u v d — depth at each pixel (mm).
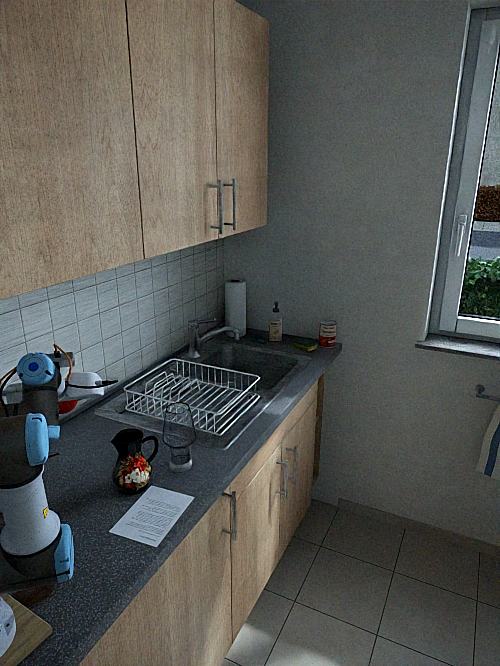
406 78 1788
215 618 1471
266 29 1722
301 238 2157
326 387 2331
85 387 1033
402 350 2109
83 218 1087
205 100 1448
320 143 1995
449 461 2169
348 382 2271
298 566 2144
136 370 1875
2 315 1308
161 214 1340
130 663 1075
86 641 859
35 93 930
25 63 902
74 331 1553
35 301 1399
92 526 1117
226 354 2184
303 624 1878
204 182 1511
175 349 2088
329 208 2061
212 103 1484
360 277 2093
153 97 1237
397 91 1814
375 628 1862
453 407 2086
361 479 2401
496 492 2117
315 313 2238
